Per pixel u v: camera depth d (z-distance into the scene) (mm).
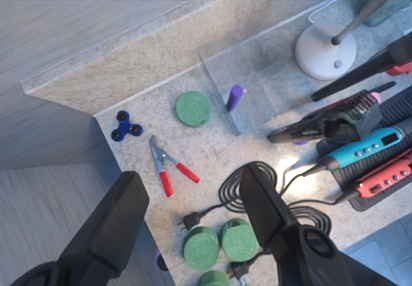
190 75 271
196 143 266
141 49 186
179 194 262
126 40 170
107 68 188
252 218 69
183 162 264
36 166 378
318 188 263
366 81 271
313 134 154
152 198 261
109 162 653
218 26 210
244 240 234
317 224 254
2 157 280
